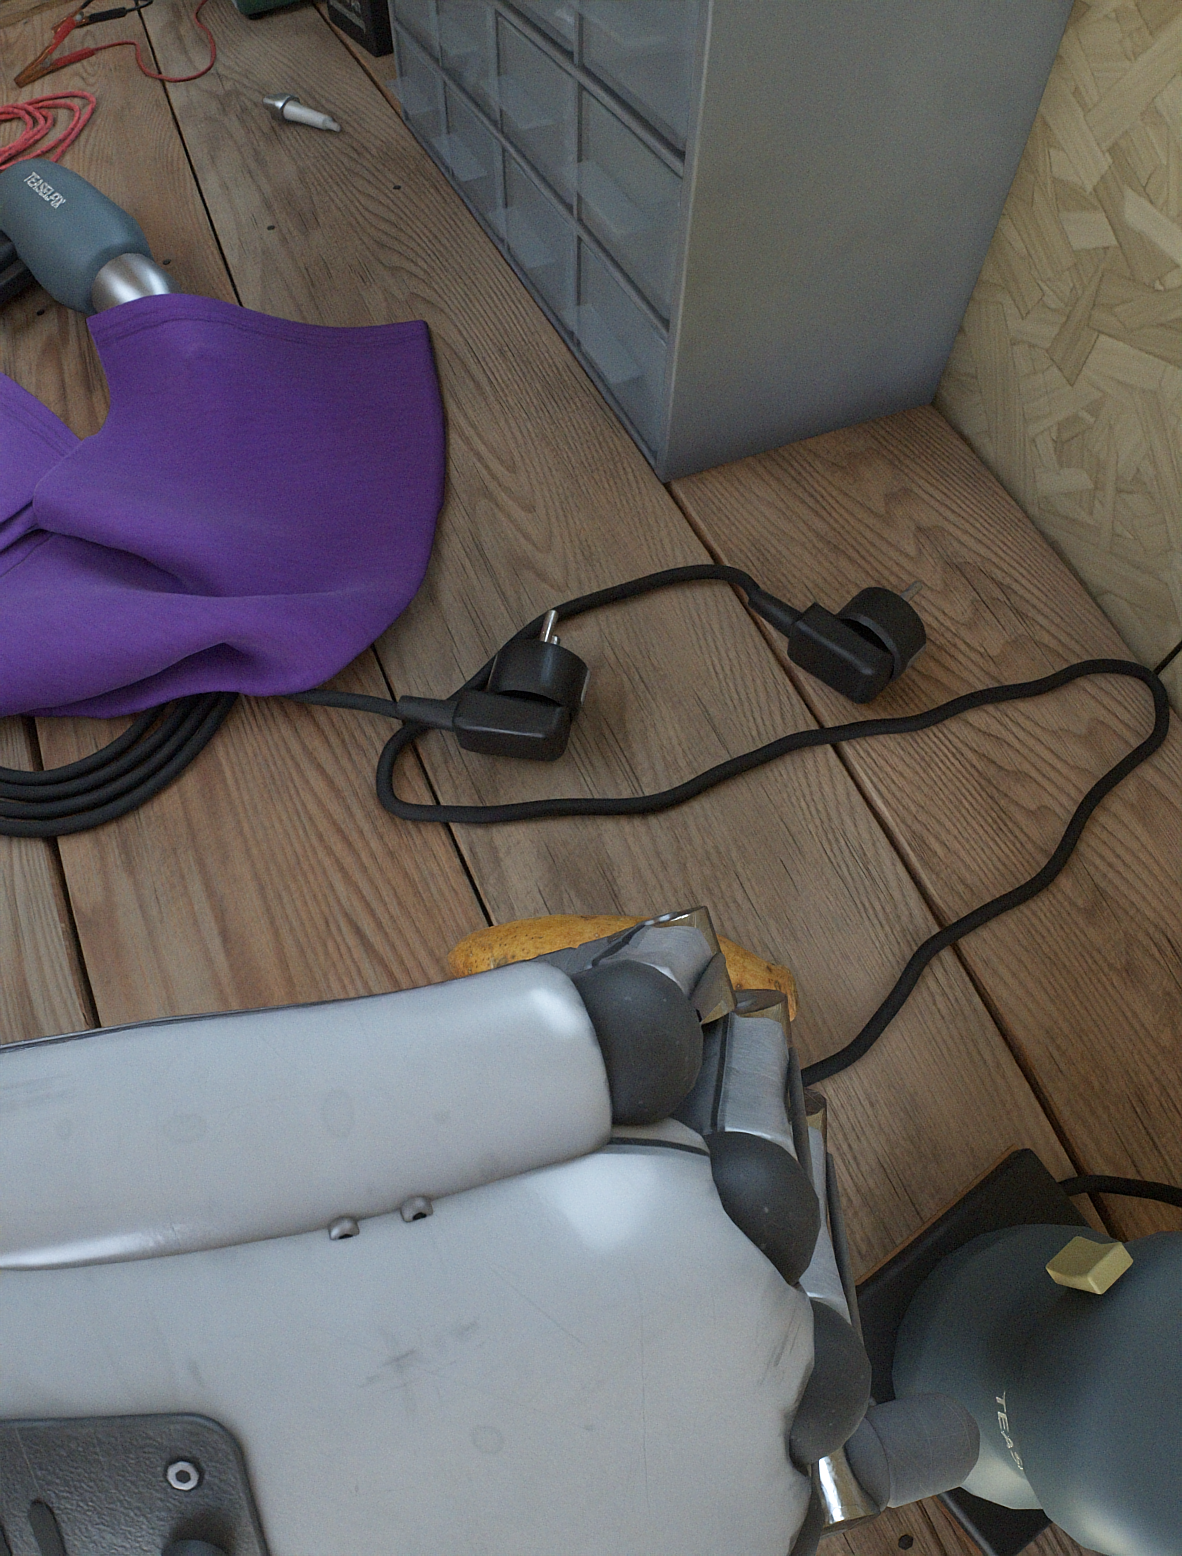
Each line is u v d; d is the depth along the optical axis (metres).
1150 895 0.357
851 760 0.381
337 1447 0.066
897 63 0.276
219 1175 0.071
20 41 0.713
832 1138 0.318
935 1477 0.122
